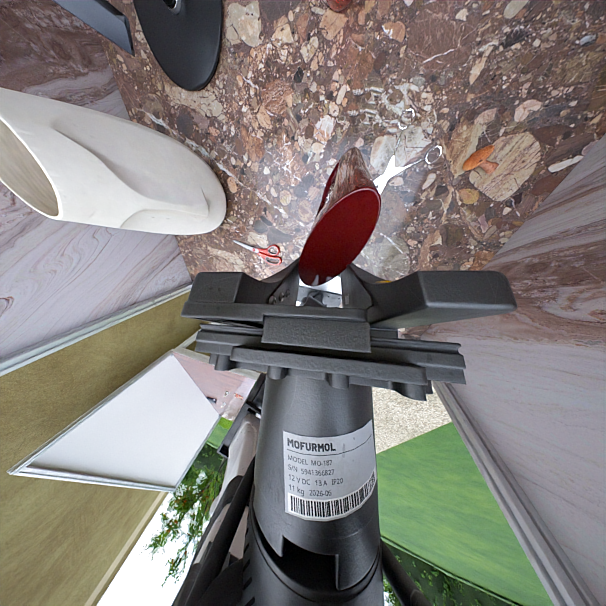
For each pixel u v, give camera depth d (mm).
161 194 282
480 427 287
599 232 209
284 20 256
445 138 272
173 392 1519
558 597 163
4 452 834
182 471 1841
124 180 234
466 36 217
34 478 958
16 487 900
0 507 863
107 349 1154
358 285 82
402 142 290
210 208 391
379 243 395
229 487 115
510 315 284
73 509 1183
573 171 248
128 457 1225
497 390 276
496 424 266
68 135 190
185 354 1365
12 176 217
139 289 531
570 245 232
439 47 228
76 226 373
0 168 209
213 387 1634
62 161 186
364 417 51
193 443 1940
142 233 502
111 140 225
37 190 235
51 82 304
